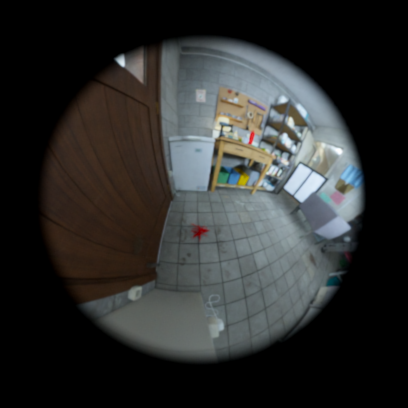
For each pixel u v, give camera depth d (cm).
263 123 68.7
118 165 19.2
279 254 49.0
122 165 21.4
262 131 83.9
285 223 82.0
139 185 36.1
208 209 99.1
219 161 89.1
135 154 28.0
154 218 55.3
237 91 41.1
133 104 12.4
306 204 61.2
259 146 105.4
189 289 34.3
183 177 103.8
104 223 13.9
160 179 64.9
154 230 52.2
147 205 45.7
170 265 47.4
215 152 125.1
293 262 36.0
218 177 113.8
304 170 71.8
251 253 56.5
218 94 49.2
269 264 44.0
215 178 108.3
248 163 138.6
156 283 33.4
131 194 29.8
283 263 39.9
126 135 18.1
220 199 115.9
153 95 18.4
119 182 21.4
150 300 15.4
